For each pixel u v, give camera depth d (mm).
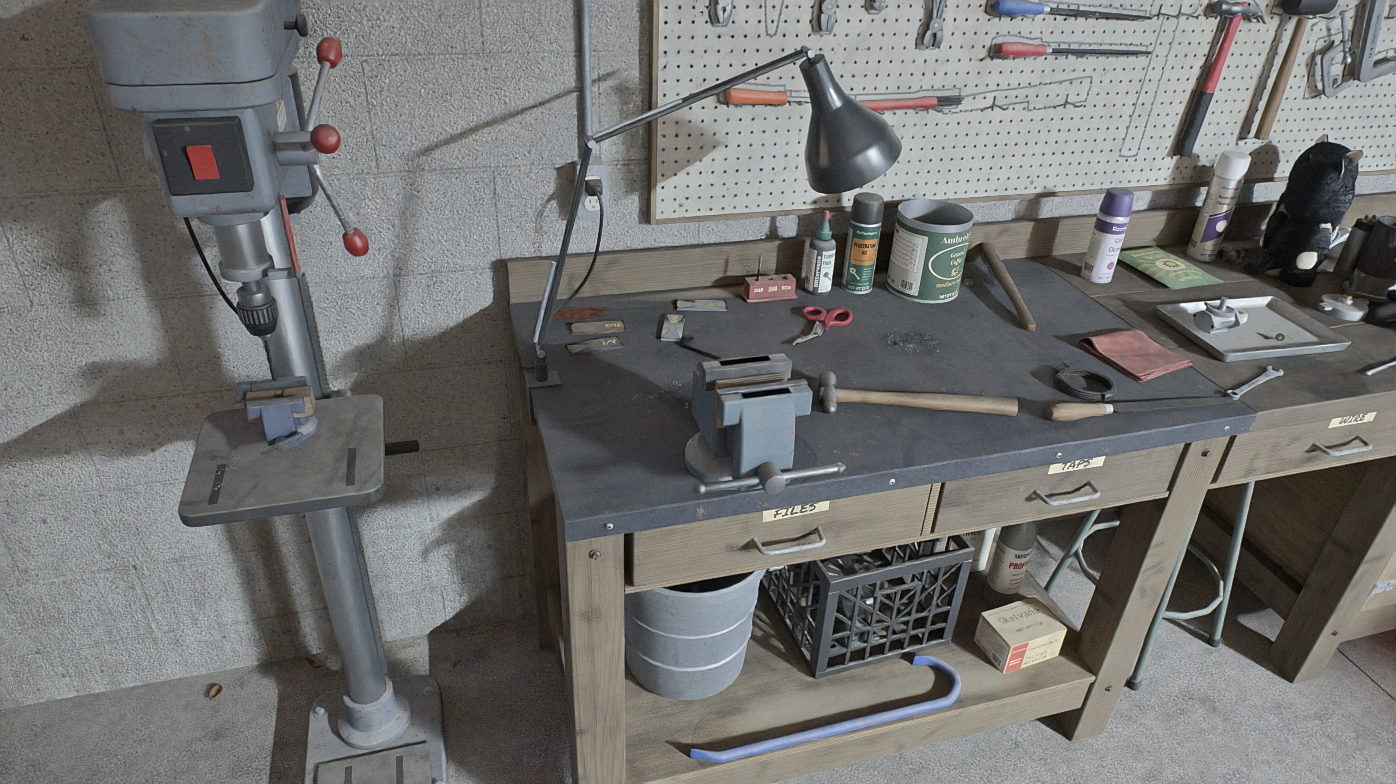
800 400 1215
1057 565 2335
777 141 1800
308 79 1526
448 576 2169
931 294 1871
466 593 2212
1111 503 1641
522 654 2202
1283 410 1586
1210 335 1801
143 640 2017
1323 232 1967
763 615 2051
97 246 1567
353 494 1282
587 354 1642
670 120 1716
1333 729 2108
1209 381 1653
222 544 1946
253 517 1255
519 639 2242
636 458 1380
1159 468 1621
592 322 1738
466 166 1677
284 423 1307
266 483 1292
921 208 1929
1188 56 1969
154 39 981
